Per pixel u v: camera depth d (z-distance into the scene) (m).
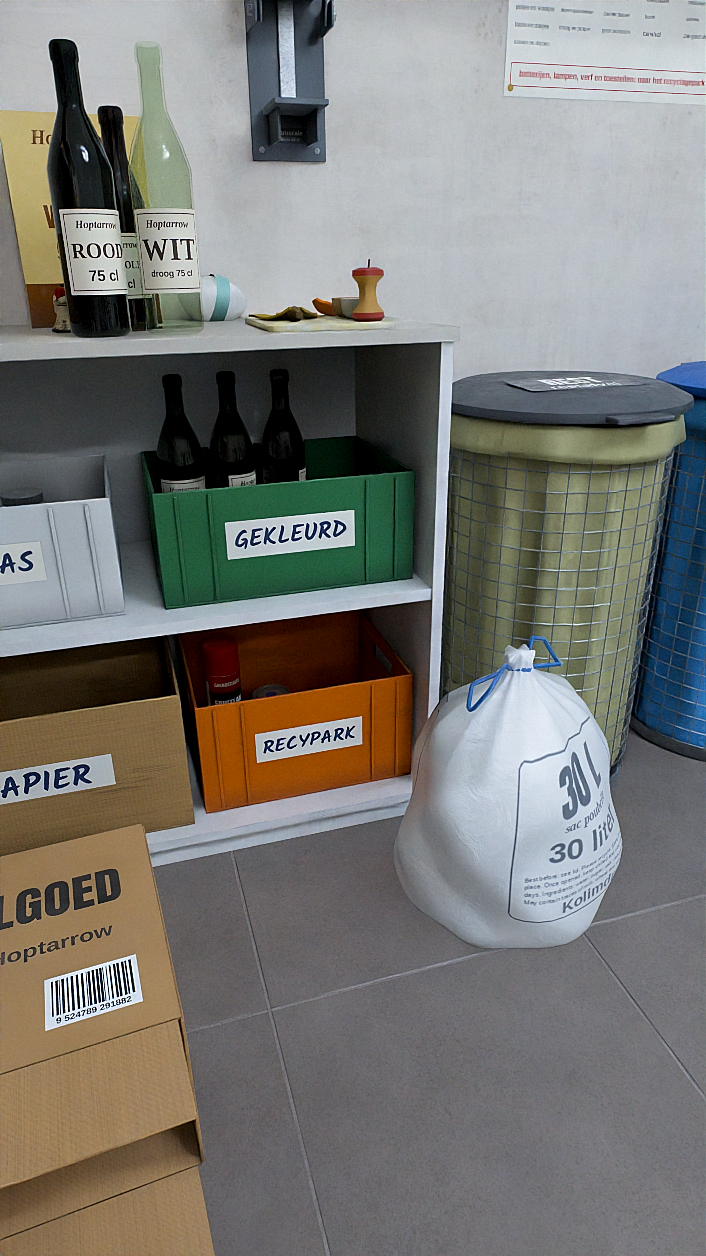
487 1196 0.788
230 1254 0.745
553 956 1.061
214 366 1.305
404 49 1.213
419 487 1.150
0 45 1.072
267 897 1.171
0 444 1.259
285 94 1.183
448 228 1.339
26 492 1.207
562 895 0.977
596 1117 0.859
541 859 0.959
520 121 1.303
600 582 1.184
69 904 0.858
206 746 1.208
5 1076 0.675
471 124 1.283
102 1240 0.755
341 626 1.518
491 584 1.223
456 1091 0.889
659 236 1.453
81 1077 0.673
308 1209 0.780
